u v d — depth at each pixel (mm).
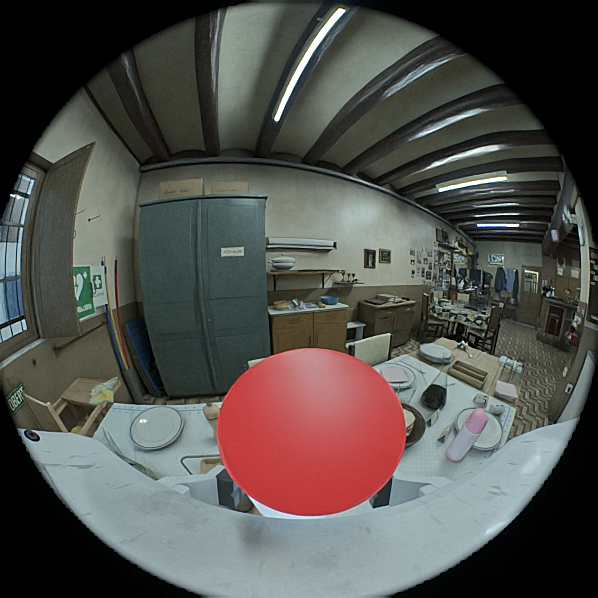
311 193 2084
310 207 2119
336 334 2111
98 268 798
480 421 228
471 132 611
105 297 901
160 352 1338
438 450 323
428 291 3351
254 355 1667
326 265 2350
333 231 2292
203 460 343
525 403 611
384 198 2499
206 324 1458
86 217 619
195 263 1339
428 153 1298
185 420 510
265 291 1596
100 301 834
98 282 808
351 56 341
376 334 2357
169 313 1324
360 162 1770
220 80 532
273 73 561
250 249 1476
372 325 2374
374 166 2024
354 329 2725
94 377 709
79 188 294
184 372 1450
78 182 274
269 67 495
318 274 2334
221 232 1361
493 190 1216
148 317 1257
